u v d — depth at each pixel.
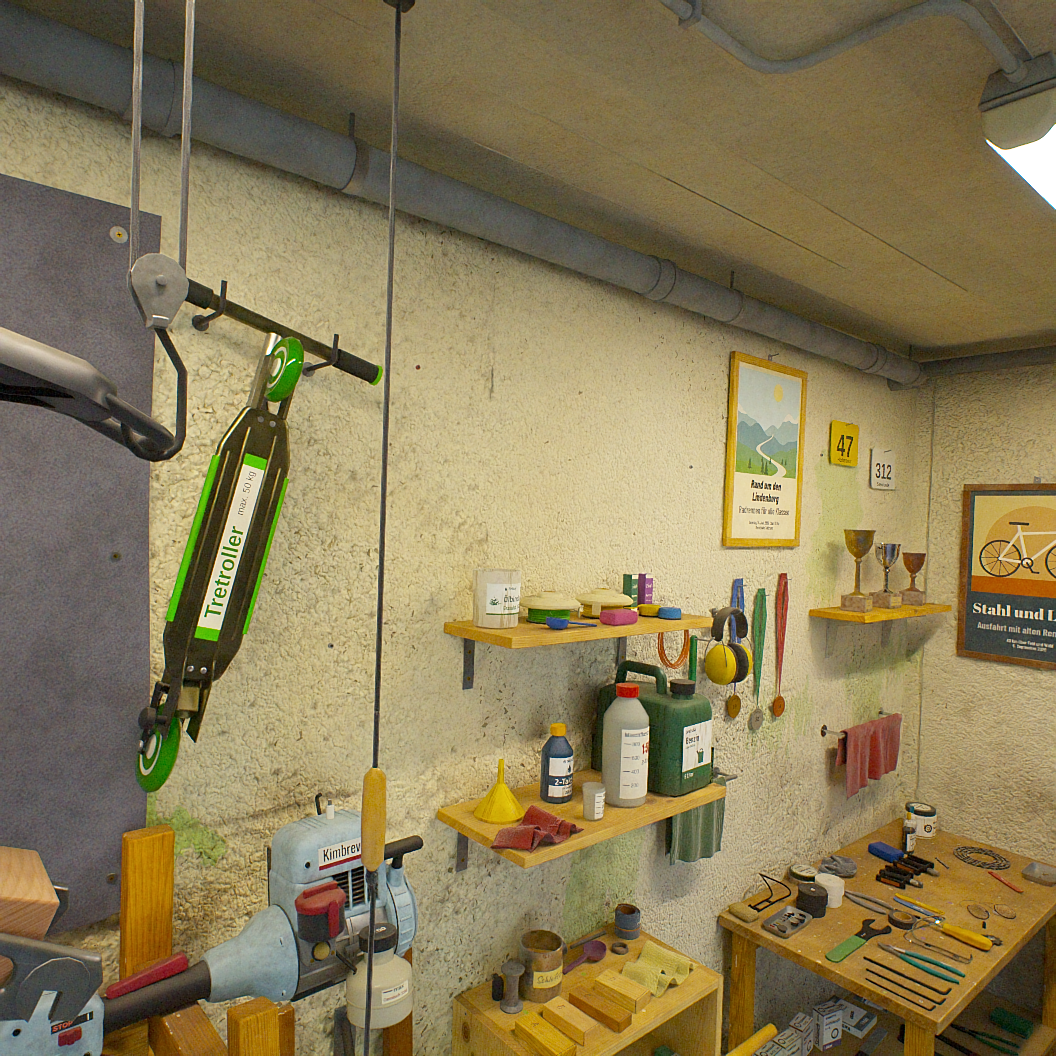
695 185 1.362
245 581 1.019
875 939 1.890
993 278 1.800
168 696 0.976
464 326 1.402
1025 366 2.437
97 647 1.012
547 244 1.386
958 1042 2.218
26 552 0.957
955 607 2.582
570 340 1.578
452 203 1.241
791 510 2.146
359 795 1.292
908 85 1.034
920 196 1.375
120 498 1.026
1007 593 2.454
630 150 1.242
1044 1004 2.311
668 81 1.043
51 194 0.961
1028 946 2.407
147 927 1.008
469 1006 1.408
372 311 1.276
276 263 1.166
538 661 1.552
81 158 0.991
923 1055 1.620
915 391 2.684
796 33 0.933
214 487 0.988
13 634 0.950
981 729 2.515
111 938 1.050
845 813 2.447
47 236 0.960
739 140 1.196
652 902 1.817
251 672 1.161
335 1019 1.270
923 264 1.722
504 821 1.334
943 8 0.852
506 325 1.465
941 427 2.626
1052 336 2.303
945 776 2.600
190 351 1.088
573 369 1.586
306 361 1.202
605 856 1.704
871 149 1.211
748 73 1.019
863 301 2.016
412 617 1.348
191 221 1.083
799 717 2.237
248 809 1.165
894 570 2.622
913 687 2.684
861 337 2.391
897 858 2.330
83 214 0.985
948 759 2.592
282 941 0.956
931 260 1.695
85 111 0.993
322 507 1.230
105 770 1.026
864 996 1.697
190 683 0.989
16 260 0.939
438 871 1.403
